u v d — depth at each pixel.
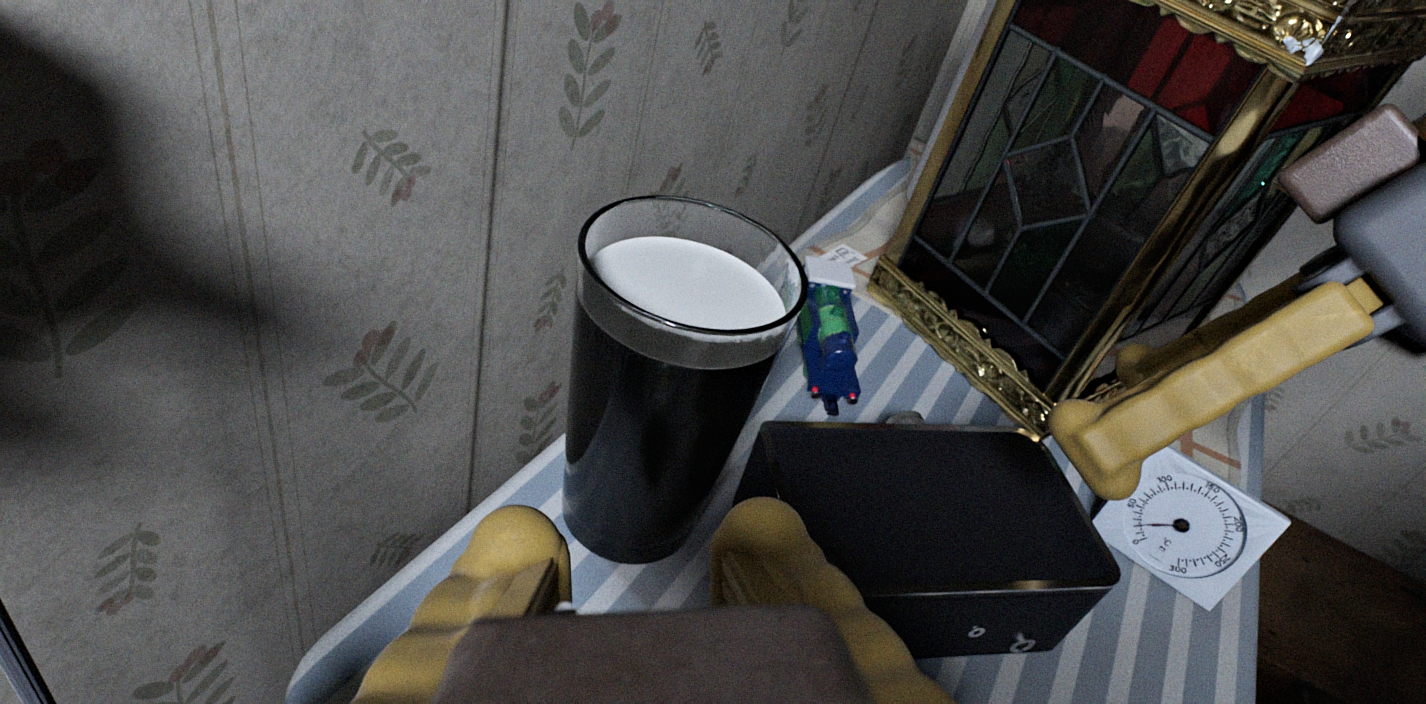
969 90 0.491
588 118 0.459
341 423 0.406
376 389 0.417
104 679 0.354
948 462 0.392
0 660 0.226
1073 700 0.380
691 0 0.491
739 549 0.162
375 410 0.425
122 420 0.297
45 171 0.234
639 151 0.529
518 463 0.609
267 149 0.292
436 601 0.147
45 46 0.219
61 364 0.267
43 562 0.299
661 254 0.344
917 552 0.348
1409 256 0.238
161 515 0.336
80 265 0.256
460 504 0.561
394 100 0.331
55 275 0.251
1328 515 1.189
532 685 0.058
